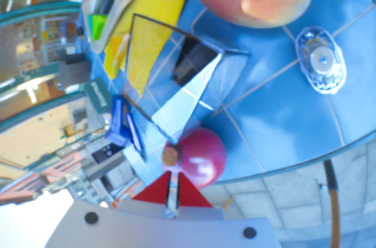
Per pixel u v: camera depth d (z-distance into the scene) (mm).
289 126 113
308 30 72
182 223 50
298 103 101
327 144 91
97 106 311
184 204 77
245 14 59
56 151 1655
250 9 54
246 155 157
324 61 68
